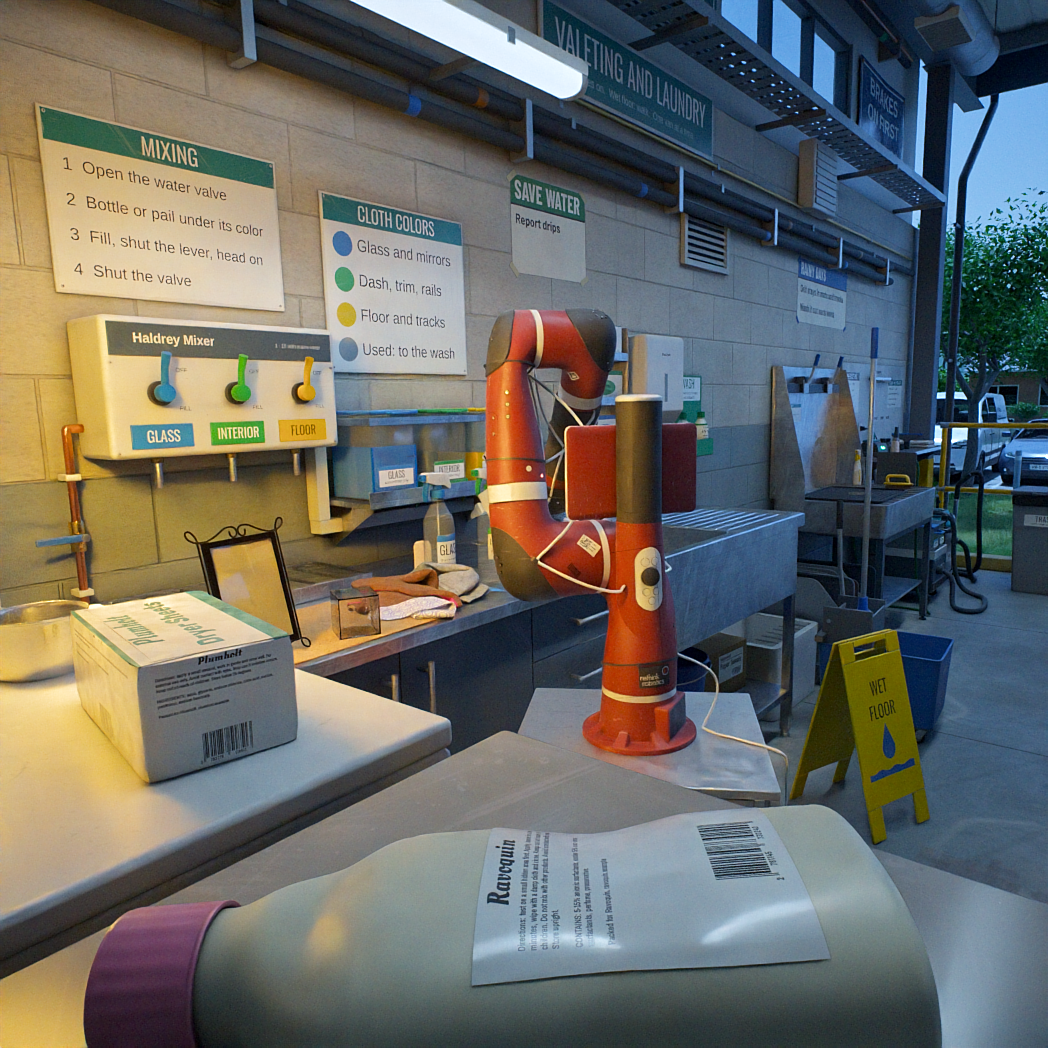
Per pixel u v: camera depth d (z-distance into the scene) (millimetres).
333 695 630
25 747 543
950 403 6311
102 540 1644
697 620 2438
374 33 2007
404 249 2190
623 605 1397
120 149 1600
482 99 2299
